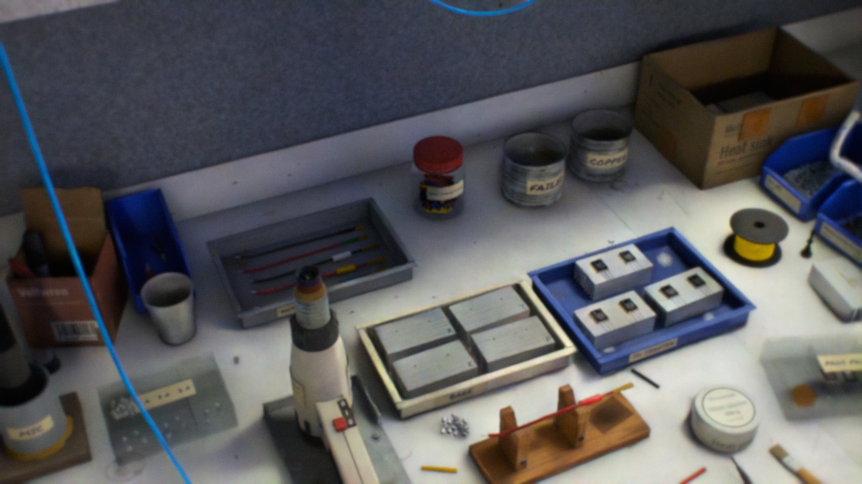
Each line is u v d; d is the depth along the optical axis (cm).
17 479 107.0
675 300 124.4
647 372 119.5
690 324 125.3
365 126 148.1
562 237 139.8
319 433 107.9
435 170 137.6
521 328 120.8
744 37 158.9
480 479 107.5
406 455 110.2
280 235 139.1
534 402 116.0
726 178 148.3
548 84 157.4
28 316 120.2
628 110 165.9
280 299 129.8
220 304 129.8
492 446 109.0
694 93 162.5
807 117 146.4
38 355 120.5
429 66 146.4
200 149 138.7
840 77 149.7
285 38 133.8
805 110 145.3
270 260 136.0
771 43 161.9
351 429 103.8
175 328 121.8
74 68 124.1
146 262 135.9
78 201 121.6
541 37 151.8
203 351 123.2
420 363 116.5
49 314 120.1
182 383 114.1
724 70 161.6
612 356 117.5
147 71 128.4
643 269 129.3
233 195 145.0
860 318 125.7
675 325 125.2
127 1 121.8
